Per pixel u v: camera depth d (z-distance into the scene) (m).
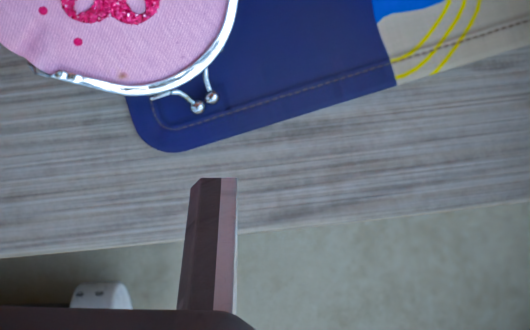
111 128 0.383
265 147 0.380
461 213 1.213
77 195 0.383
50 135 0.384
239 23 0.380
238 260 1.225
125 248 1.233
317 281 1.219
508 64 0.376
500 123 0.375
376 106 0.378
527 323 1.203
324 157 0.378
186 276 0.174
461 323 1.207
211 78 0.379
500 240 1.209
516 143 0.375
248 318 1.222
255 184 0.379
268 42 0.379
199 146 0.378
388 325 1.212
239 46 0.379
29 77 0.386
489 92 0.376
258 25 0.379
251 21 0.379
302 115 0.380
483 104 0.376
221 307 0.164
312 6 0.378
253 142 0.380
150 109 0.380
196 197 0.199
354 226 1.219
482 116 0.376
